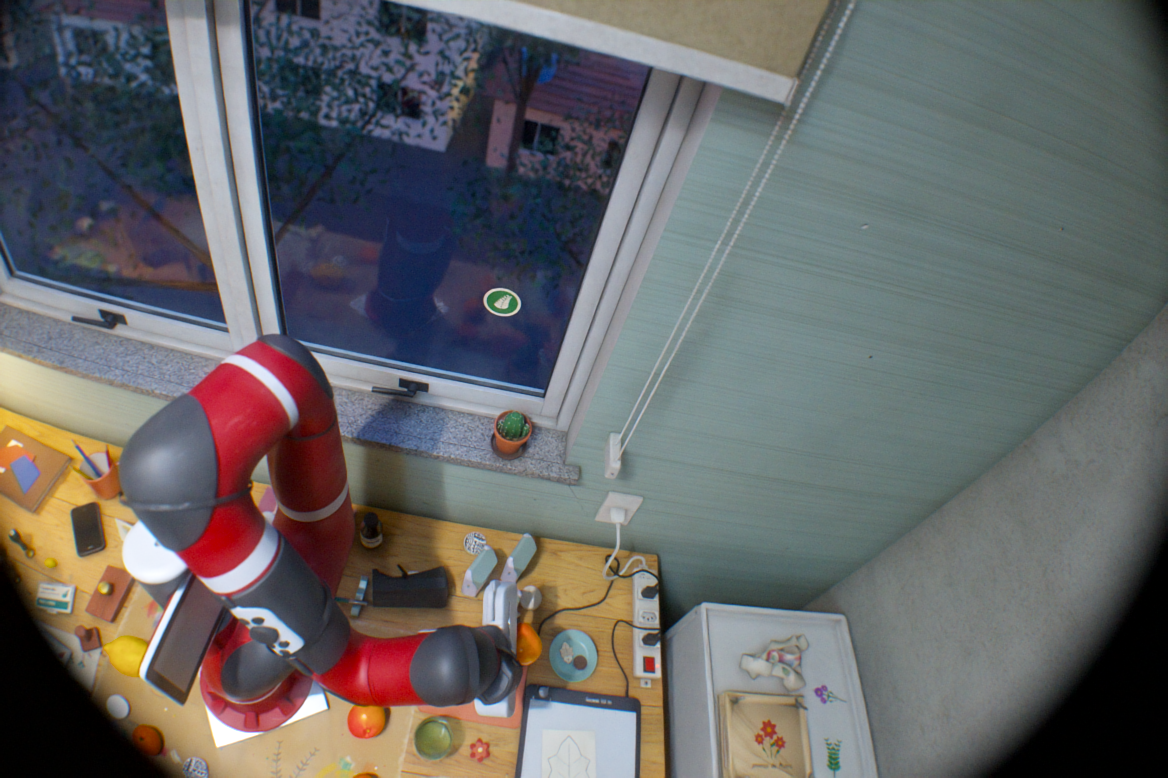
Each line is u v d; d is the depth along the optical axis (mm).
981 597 1003
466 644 665
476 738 960
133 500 459
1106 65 552
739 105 623
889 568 1282
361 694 646
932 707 1024
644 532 1286
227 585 519
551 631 1141
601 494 1182
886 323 825
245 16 675
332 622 620
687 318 838
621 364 912
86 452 1139
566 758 960
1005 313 801
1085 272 742
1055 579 856
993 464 1064
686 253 760
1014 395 922
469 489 1198
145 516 464
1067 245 714
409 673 643
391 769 886
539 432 1151
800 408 964
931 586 1139
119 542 1029
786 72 527
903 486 1121
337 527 821
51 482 1054
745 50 517
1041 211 683
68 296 1020
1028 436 1000
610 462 981
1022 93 586
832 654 1197
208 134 757
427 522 1252
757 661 1111
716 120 636
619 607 1211
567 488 1173
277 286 979
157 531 471
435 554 1203
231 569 515
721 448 1052
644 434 1034
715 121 637
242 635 693
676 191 713
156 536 477
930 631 1102
